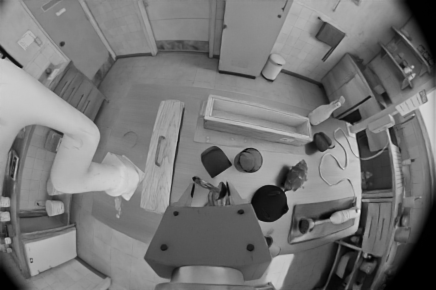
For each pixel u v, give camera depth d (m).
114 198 0.366
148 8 1.166
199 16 1.281
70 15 0.691
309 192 0.359
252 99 0.510
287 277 0.675
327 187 0.356
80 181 0.172
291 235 0.301
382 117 0.220
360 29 0.494
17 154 0.388
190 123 0.471
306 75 1.612
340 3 0.424
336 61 1.108
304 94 1.585
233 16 0.862
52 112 0.081
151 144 0.419
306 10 0.734
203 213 0.115
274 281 0.680
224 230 0.090
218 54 1.747
